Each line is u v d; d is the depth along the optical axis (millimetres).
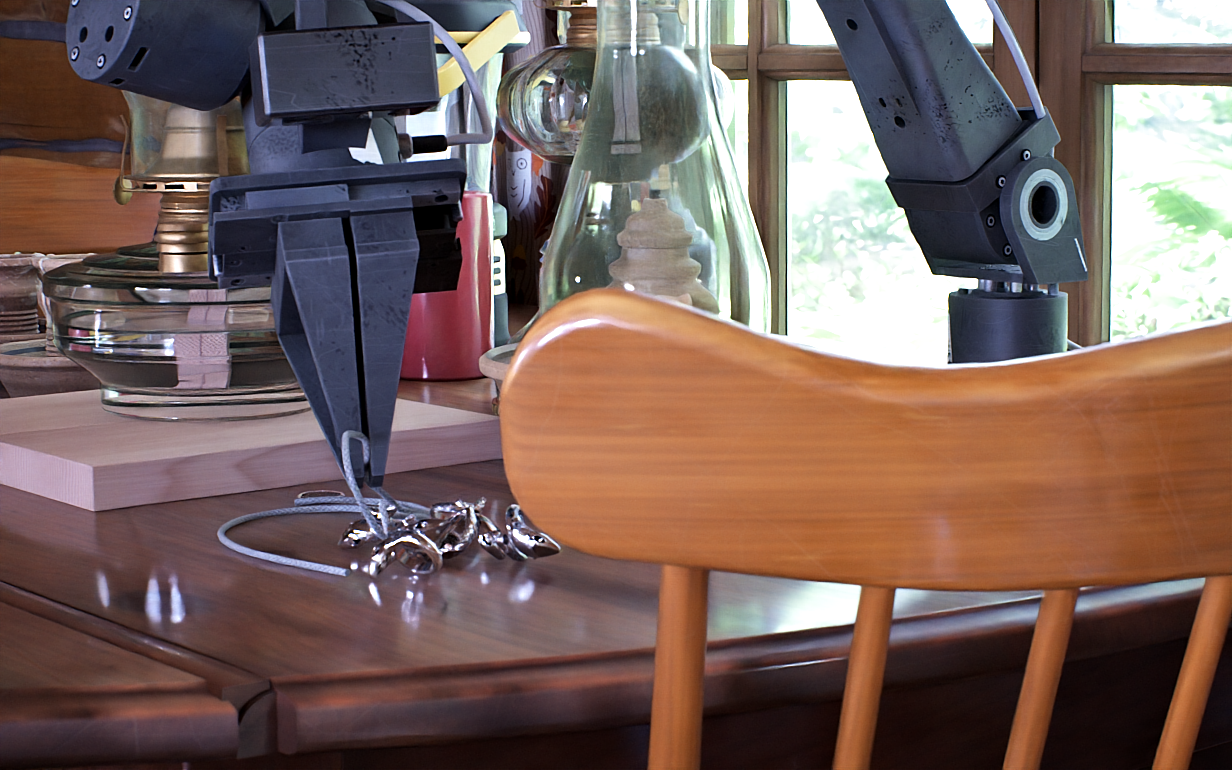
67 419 1225
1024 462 730
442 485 1150
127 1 986
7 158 2013
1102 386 728
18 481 1142
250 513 1082
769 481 726
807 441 722
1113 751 1195
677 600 747
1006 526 735
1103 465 736
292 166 1011
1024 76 1291
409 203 999
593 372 721
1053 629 759
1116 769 1198
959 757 1125
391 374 998
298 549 1003
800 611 887
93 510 1087
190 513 1082
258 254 1013
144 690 787
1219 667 1242
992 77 1291
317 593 920
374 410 1000
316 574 954
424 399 1437
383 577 948
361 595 917
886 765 1095
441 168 1009
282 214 987
